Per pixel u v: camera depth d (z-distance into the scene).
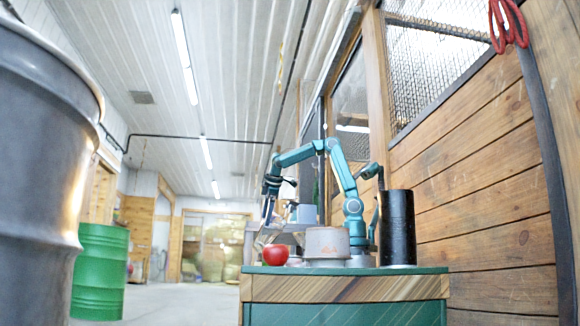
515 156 0.952
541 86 0.753
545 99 0.742
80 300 2.851
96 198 7.171
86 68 5.466
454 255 1.232
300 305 0.757
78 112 0.582
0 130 0.435
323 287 0.768
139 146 9.257
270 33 4.804
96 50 5.096
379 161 2.032
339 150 1.229
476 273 1.087
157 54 5.265
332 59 3.046
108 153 6.884
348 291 0.772
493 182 1.050
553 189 0.700
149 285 10.362
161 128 8.066
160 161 10.416
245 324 0.729
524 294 0.850
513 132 0.966
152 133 8.365
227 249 19.175
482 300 1.033
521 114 0.931
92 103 0.666
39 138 0.502
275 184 1.298
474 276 1.095
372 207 2.146
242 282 0.749
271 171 1.297
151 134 8.064
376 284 0.784
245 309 0.739
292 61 5.165
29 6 3.580
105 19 4.407
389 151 1.945
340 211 2.859
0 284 0.407
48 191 0.520
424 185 1.519
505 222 0.973
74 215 0.617
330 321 0.754
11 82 0.450
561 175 0.683
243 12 4.394
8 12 3.191
